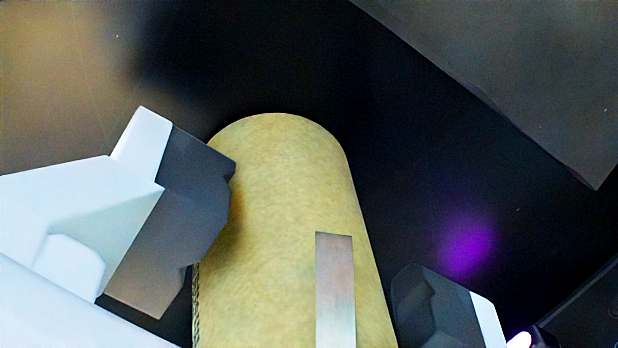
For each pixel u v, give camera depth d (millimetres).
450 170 124
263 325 77
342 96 113
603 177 121
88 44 102
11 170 113
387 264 135
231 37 105
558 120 112
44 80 104
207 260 92
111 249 76
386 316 86
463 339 90
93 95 107
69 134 110
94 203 65
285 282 81
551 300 149
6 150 110
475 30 102
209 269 90
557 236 137
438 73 113
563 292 148
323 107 114
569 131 114
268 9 103
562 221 135
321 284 77
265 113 112
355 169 121
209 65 107
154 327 138
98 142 112
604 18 102
